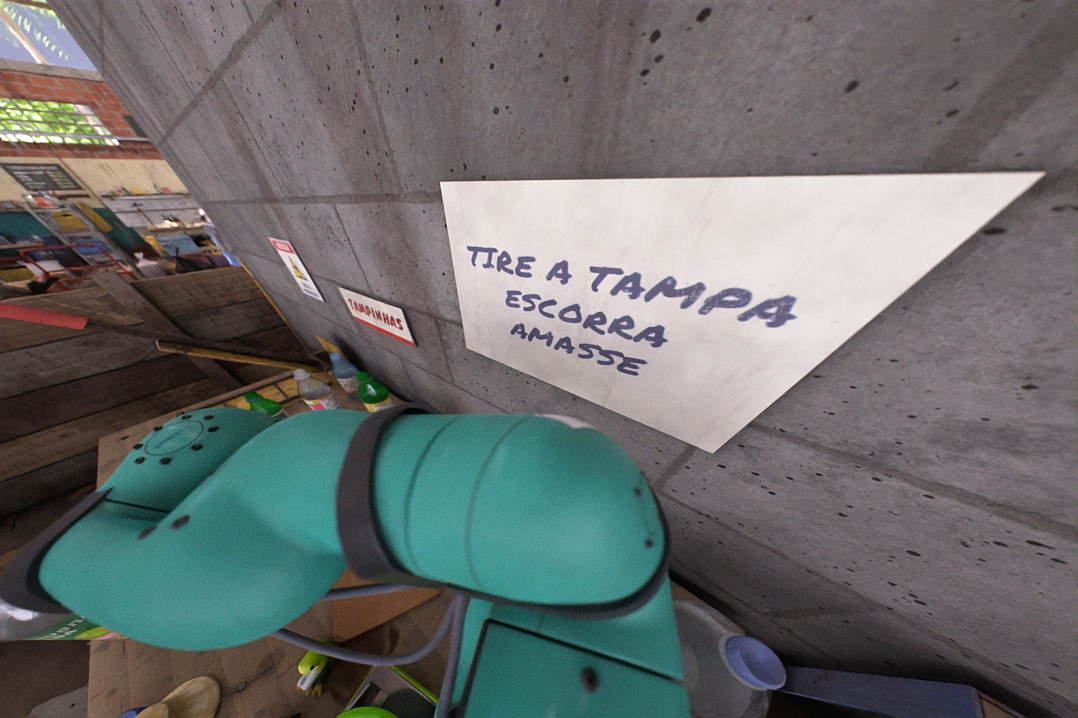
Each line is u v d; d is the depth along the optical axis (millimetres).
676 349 229
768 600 363
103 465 698
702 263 183
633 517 85
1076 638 184
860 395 179
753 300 178
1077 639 184
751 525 303
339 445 118
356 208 416
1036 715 232
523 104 199
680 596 438
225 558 101
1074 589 170
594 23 154
